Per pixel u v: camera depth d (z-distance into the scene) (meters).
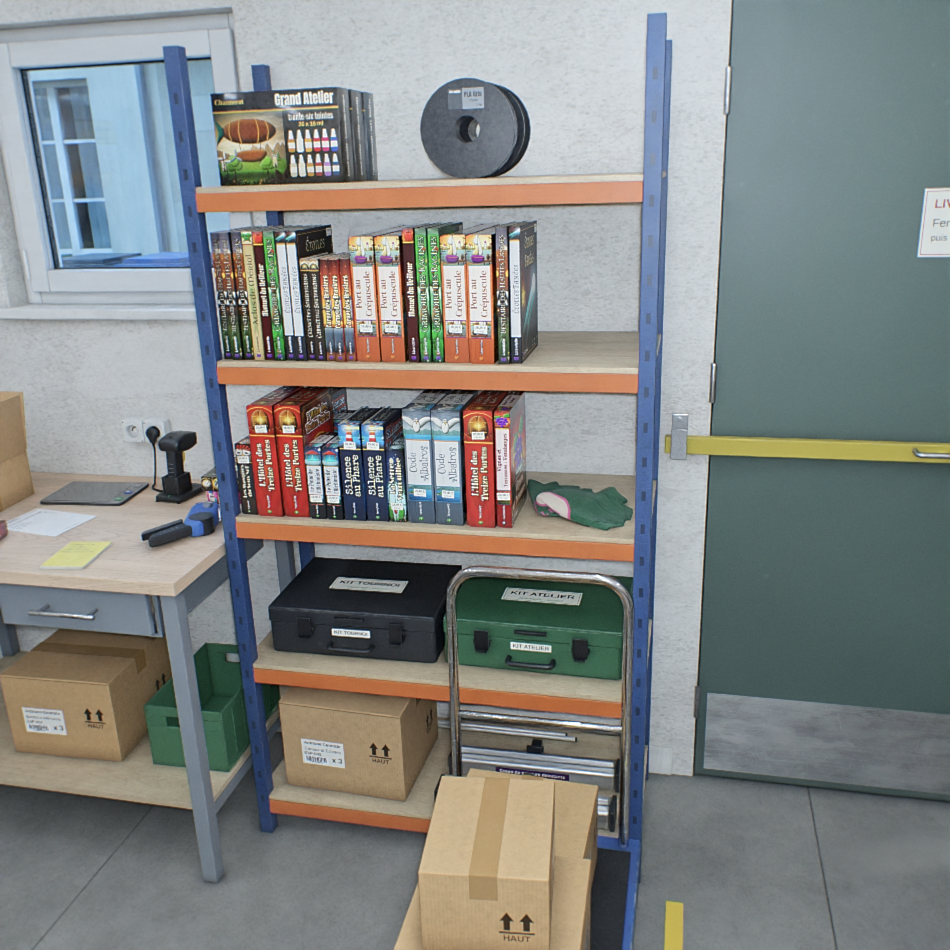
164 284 2.619
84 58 2.464
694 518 2.435
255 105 1.951
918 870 2.300
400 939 1.630
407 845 2.442
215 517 2.335
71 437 2.787
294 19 2.261
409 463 2.100
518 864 1.560
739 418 2.328
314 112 1.926
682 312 2.276
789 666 2.508
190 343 2.600
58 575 2.097
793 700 2.537
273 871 2.366
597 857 2.142
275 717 2.655
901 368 2.206
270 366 2.073
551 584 2.431
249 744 2.519
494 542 2.083
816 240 2.159
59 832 2.533
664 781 2.660
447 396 2.156
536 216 2.281
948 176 2.058
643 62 2.120
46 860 2.430
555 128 2.207
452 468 2.079
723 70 2.089
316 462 2.142
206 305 2.057
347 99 1.956
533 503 2.210
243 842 2.472
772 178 2.138
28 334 2.708
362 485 2.137
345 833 2.493
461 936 1.584
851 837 2.419
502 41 2.172
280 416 2.132
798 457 2.284
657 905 2.218
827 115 2.073
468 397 2.140
